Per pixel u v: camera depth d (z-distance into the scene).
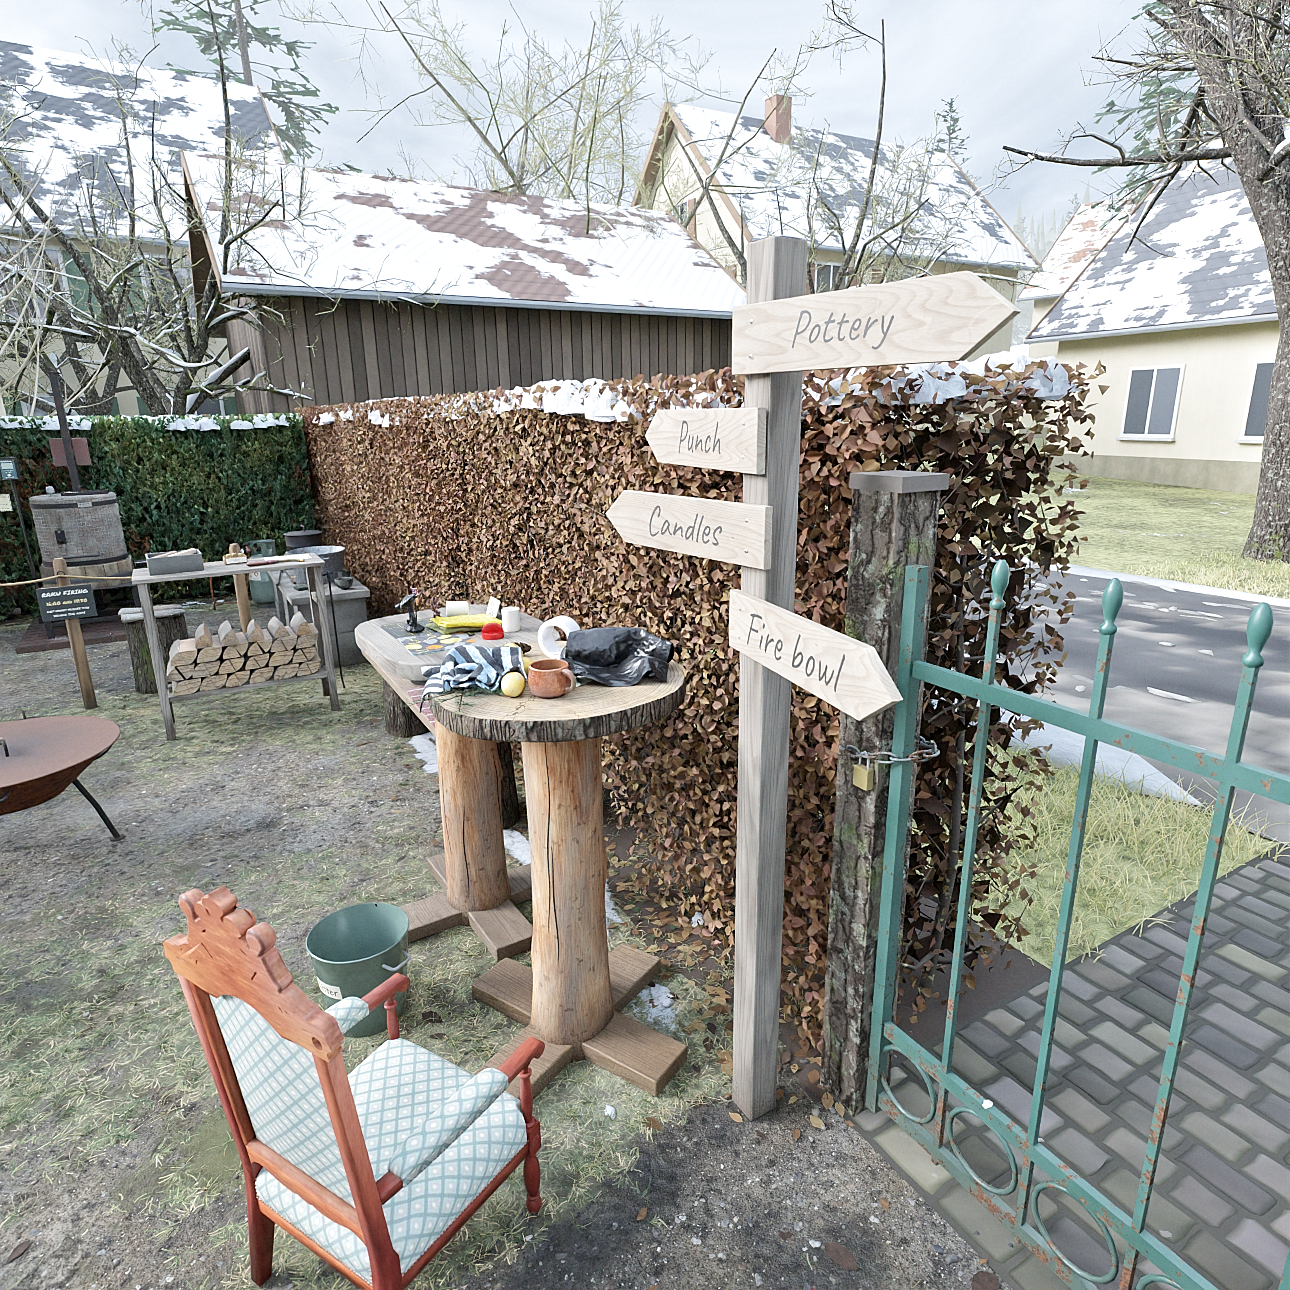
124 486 7.081
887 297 1.242
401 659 2.260
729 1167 1.838
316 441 7.540
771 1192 1.778
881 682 1.210
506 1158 1.613
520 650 1.973
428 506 4.528
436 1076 1.737
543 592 3.378
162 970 2.524
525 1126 1.657
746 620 1.610
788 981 2.423
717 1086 2.060
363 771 3.921
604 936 2.163
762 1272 1.613
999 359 1.923
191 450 7.291
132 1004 2.369
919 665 1.589
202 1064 2.154
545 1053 2.109
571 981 2.097
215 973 1.304
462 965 2.527
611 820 3.411
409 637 2.462
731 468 1.595
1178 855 3.041
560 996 2.106
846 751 1.767
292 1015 1.204
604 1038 2.156
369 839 3.289
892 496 1.555
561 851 1.994
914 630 1.584
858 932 1.838
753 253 1.464
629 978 2.384
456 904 2.726
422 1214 1.451
